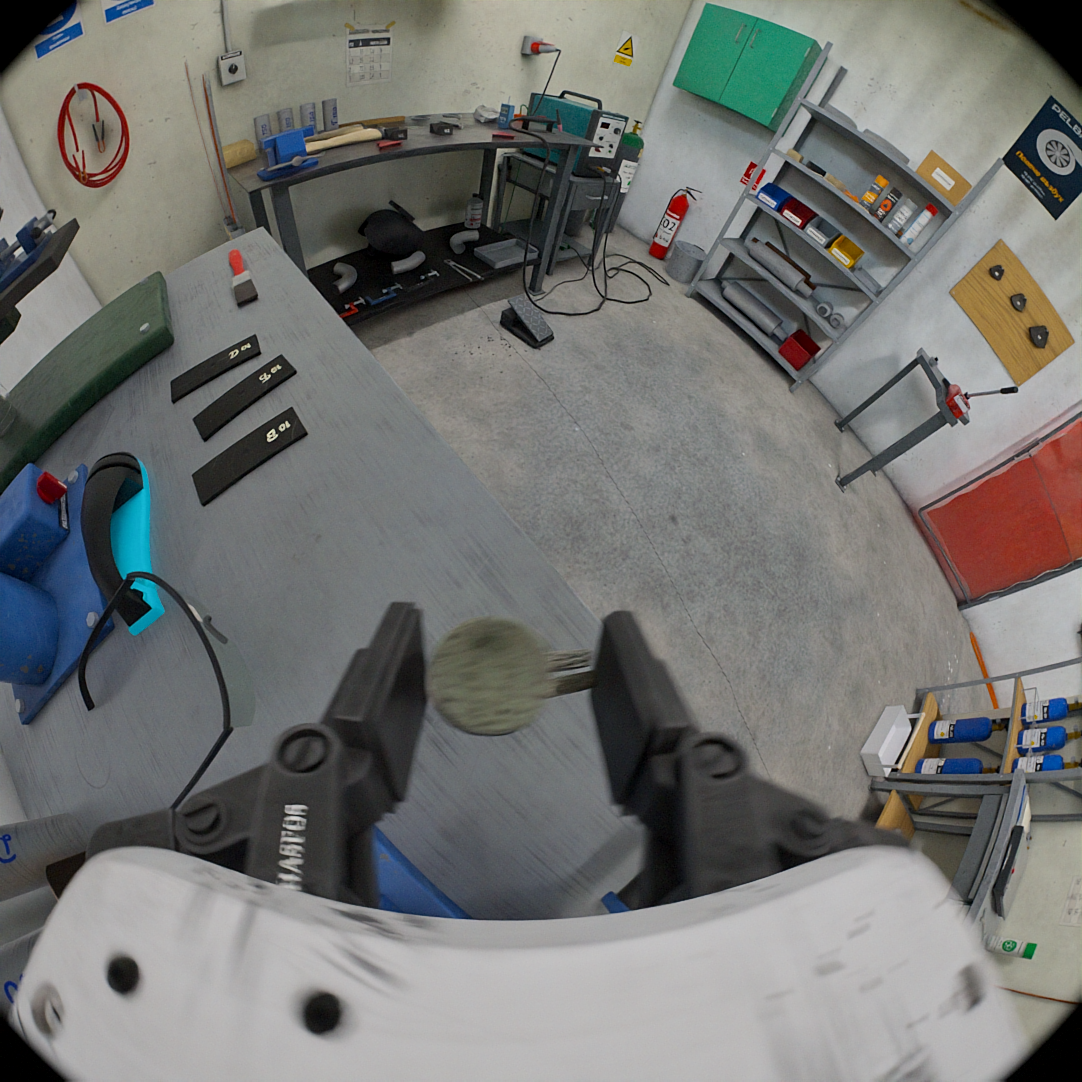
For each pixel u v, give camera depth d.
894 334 1.443
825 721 1.245
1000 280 0.677
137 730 0.178
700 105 1.257
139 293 0.288
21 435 0.181
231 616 0.234
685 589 1.331
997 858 0.338
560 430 1.474
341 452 0.299
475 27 0.642
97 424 0.250
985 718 0.910
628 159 1.701
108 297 0.706
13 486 0.137
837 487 1.766
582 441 1.475
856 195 1.071
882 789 1.089
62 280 0.405
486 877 0.205
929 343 1.277
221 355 0.307
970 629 1.745
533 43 0.789
